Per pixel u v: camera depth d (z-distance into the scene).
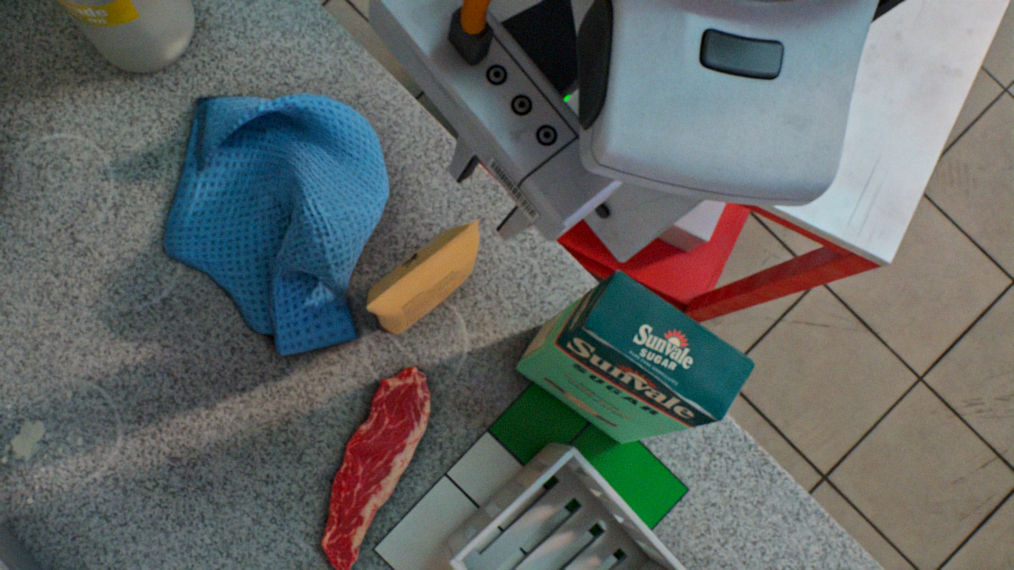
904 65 0.957
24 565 0.738
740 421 1.663
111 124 0.795
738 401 1.666
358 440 0.759
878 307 1.679
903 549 1.642
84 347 0.778
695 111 0.278
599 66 0.285
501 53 0.327
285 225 0.771
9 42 0.801
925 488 1.651
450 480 0.766
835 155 0.285
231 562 0.763
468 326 0.778
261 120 0.786
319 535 0.764
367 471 0.756
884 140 0.951
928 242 1.688
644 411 0.659
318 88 0.796
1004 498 1.648
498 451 0.768
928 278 1.683
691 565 0.760
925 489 1.650
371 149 0.764
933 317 1.677
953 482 1.651
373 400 0.762
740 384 0.600
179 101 0.796
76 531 0.765
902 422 1.661
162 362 0.777
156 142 0.793
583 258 1.556
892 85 0.955
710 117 0.279
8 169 0.792
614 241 0.411
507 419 0.770
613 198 0.394
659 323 0.601
